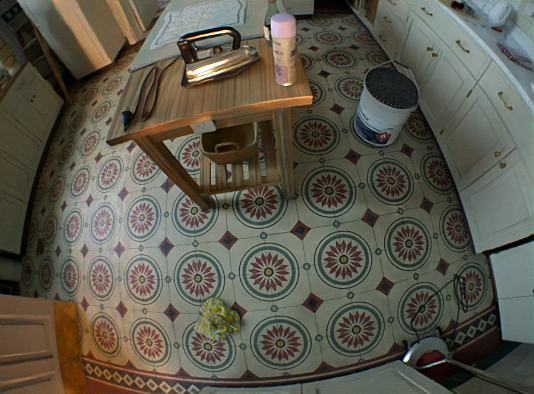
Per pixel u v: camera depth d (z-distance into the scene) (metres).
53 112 1.604
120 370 0.892
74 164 1.510
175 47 0.725
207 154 1.058
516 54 0.681
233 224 1.305
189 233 1.282
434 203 1.339
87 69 1.873
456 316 1.038
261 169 1.445
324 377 0.955
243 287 1.166
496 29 0.812
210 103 0.597
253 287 1.167
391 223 1.292
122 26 1.971
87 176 1.453
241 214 1.328
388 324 1.063
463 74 0.968
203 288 1.158
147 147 0.726
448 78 1.110
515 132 0.712
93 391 0.777
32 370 0.461
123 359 0.929
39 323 0.663
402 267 1.188
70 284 1.095
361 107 1.357
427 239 1.244
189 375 0.938
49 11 1.004
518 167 0.731
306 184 1.395
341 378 0.844
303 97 0.600
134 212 1.332
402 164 1.444
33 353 0.526
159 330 1.040
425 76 1.332
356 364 0.979
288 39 0.476
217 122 0.722
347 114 1.604
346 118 1.590
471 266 1.155
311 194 1.370
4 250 0.894
